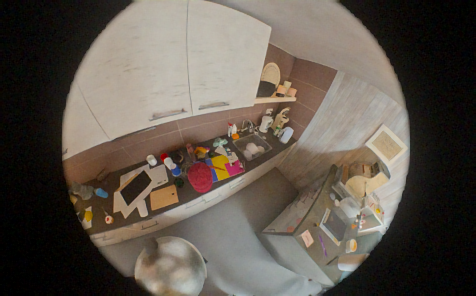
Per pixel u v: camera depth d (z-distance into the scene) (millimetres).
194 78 426
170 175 824
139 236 741
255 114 1440
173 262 407
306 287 493
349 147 857
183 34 266
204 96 521
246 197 1567
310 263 367
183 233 1022
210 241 1017
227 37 358
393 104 331
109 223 351
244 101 710
